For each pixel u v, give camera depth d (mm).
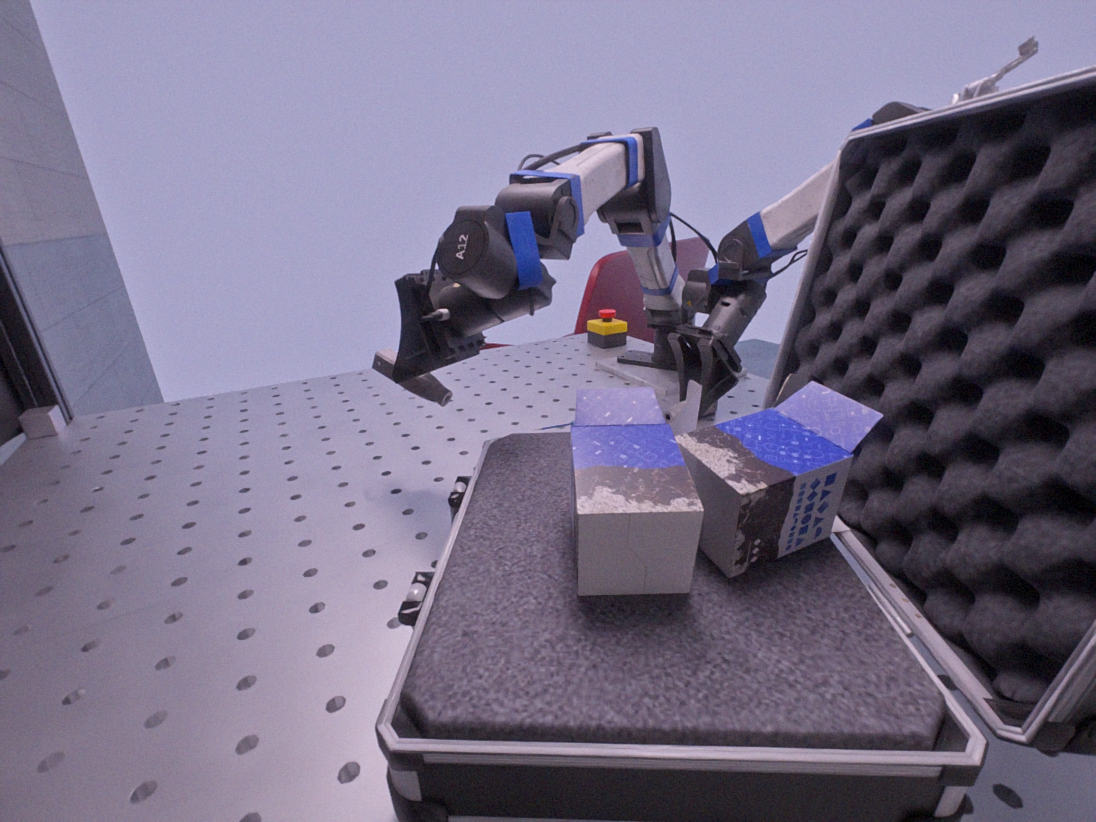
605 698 243
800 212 625
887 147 385
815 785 229
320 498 565
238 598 423
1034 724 210
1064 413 225
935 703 238
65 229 1718
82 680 348
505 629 284
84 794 279
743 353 4244
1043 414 236
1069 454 220
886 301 366
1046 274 246
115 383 1858
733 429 344
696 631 280
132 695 336
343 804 271
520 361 1060
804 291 470
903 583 315
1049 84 240
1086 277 237
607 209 690
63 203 1758
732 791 233
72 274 1685
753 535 306
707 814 240
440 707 240
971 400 290
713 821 242
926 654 353
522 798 241
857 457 386
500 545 353
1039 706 209
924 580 292
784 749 225
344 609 405
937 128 335
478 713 237
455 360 521
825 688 246
